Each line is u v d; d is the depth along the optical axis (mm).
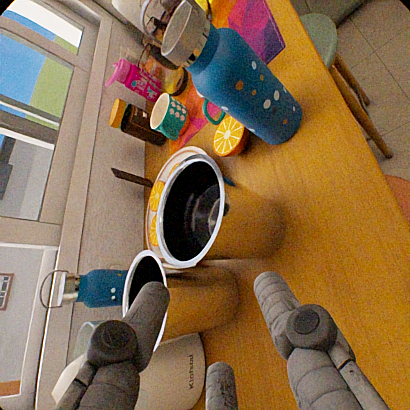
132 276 303
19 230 437
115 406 52
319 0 1080
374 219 216
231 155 360
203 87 228
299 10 1113
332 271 236
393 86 985
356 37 1157
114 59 807
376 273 207
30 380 419
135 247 588
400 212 202
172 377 295
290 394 243
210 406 96
